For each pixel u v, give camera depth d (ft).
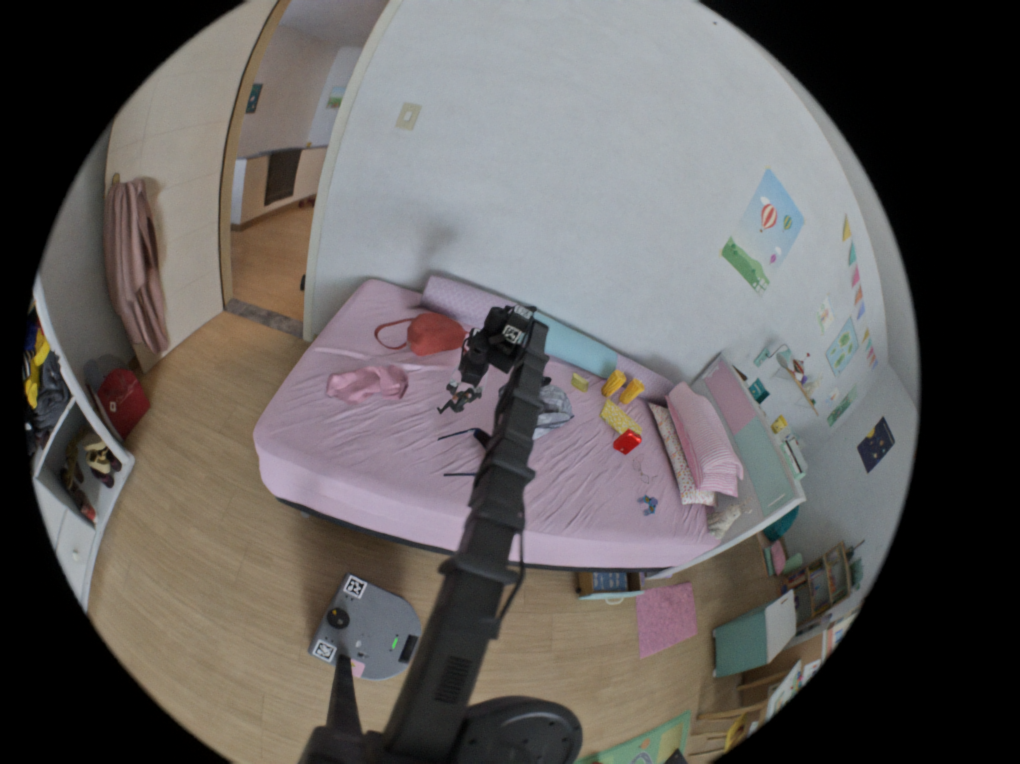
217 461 3.173
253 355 4.592
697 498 3.258
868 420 3.769
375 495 2.214
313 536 3.193
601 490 3.040
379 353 3.218
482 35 1.808
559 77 2.164
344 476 2.184
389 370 3.000
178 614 1.537
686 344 4.566
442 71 2.240
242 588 2.298
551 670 2.806
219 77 1.362
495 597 0.704
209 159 2.490
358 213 3.685
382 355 3.217
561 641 3.180
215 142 2.353
